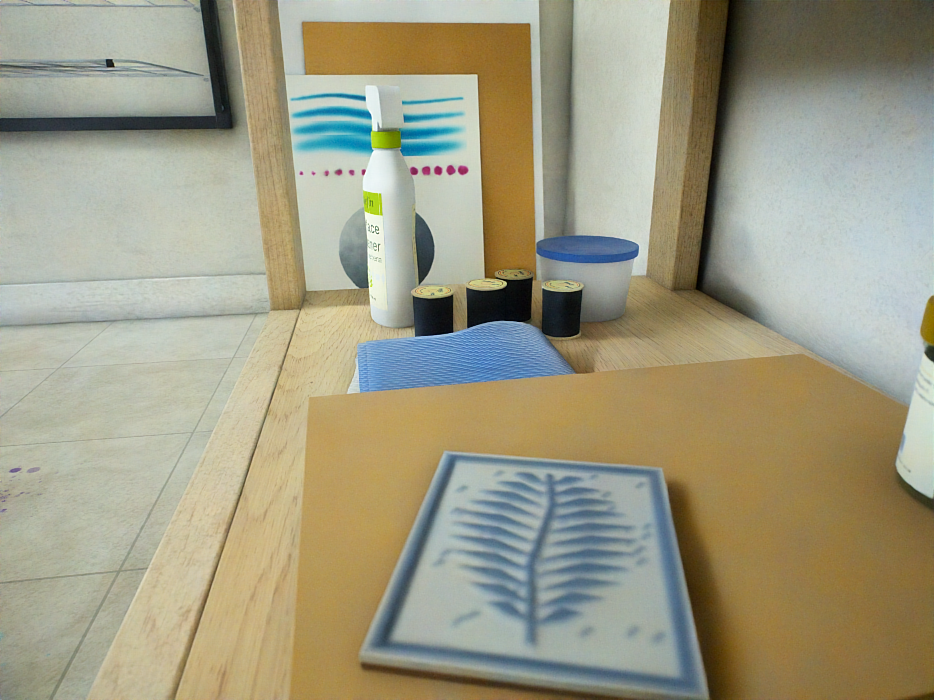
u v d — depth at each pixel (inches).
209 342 51.37
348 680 7.75
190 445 35.55
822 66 25.16
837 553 9.86
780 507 11.01
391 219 27.44
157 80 51.38
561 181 58.82
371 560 9.81
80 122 50.84
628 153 44.44
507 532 10.01
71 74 44.76
